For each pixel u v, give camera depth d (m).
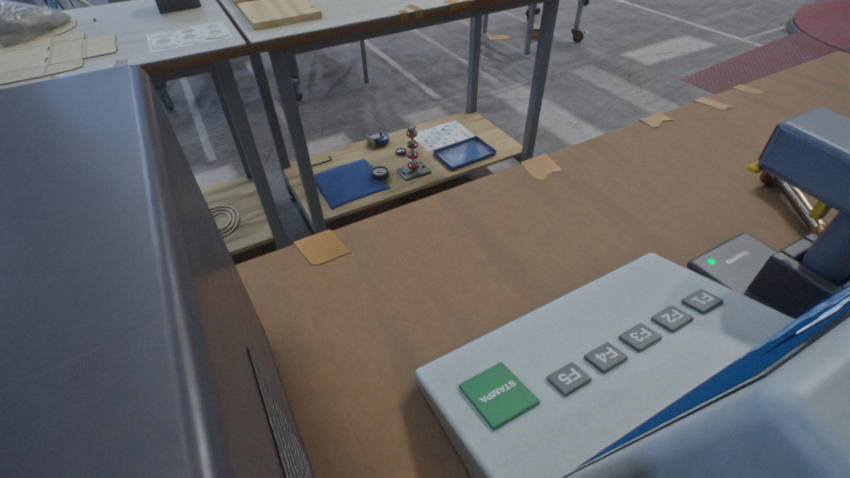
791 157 0.382
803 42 3.136
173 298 0.127
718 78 2.885
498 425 0.328
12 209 0.157
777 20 3.697
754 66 2.955
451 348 0.435
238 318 0.232
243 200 1.792
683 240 0.537
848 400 0.104
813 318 0.204
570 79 2.962
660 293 0.430
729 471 0.123
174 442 0.096
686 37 3.466
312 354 0.434
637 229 0.553
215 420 0.104
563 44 3.421
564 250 0.529
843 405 0.103
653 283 0.444
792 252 0.427
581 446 0.307
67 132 0.197
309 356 0.432
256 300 0.485
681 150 0.680
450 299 0.479
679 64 3.097
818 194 0.374
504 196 0.608
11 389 0.106
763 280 0.440
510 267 0.512
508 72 3.068
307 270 0.516
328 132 2.529
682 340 0.375
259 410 0.176
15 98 0.223
